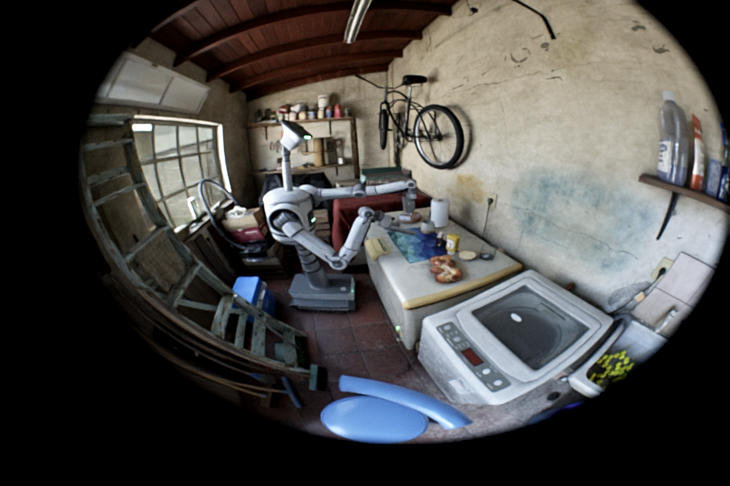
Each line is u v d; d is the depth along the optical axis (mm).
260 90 2125
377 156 3132
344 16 976
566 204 726
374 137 3020
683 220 171
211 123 1346
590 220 603
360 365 727
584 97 523
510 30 675
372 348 917
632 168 406
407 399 184
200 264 587
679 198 201
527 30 582
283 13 640
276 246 1688
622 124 405
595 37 292
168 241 447
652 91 212
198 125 1178
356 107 2776
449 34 1169
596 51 342
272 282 1586
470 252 1000
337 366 687
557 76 597
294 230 917
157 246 358
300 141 1045
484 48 928
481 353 352
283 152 1055
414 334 776
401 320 807
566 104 621
